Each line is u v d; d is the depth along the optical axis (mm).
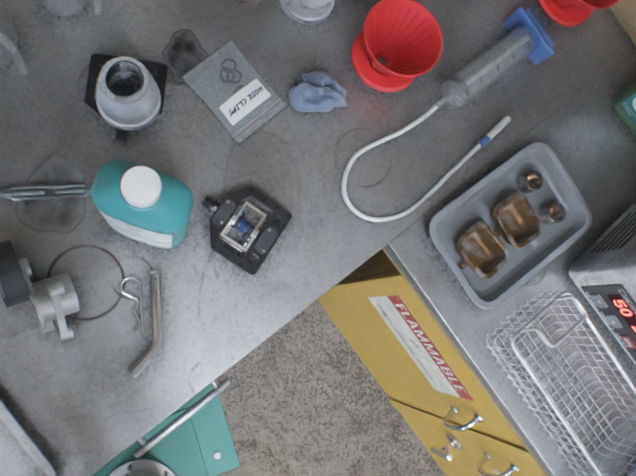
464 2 957
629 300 838
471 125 932
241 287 816
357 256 861
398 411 1757
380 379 1608
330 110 869
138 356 773
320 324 1734
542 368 905
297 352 1708
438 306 882
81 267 770
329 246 853
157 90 786
